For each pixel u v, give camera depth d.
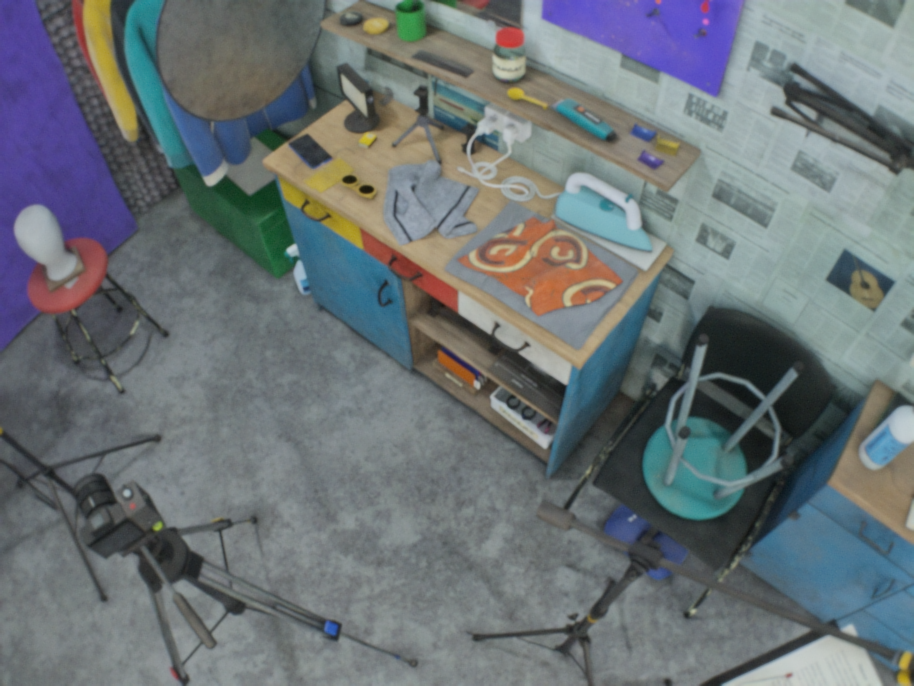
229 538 2.210
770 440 1.855
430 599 2.094
